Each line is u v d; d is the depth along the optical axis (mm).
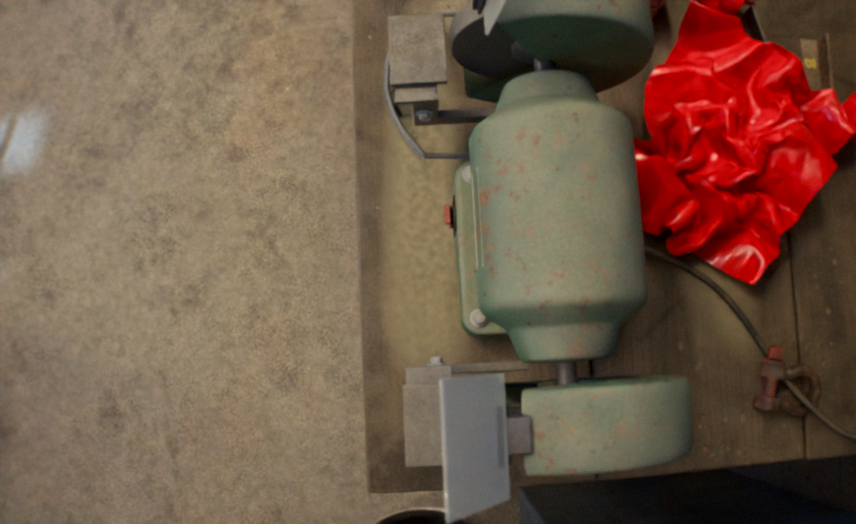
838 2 747
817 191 648
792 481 1173
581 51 536
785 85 694
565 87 518
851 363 691
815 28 742
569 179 483
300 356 1593
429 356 698
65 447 1567
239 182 1648
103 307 1612
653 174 670
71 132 1672
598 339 498
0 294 1618
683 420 465
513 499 1545
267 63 1688
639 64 563
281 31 1699
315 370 1588
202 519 1544
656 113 696
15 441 1570
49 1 1723
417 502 1546
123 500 1550
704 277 698
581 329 492
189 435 1570
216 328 1603
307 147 1658
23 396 1584
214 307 1609
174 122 1671
